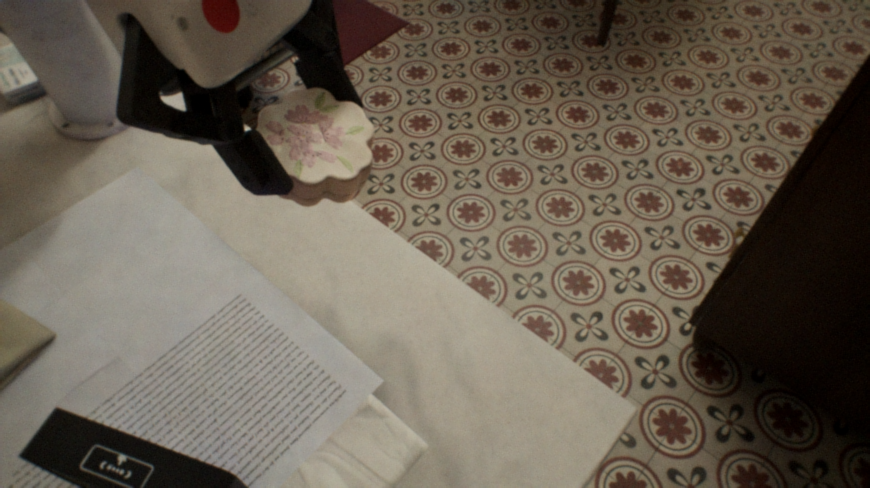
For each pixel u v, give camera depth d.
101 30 0.701
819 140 0.982
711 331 1.454
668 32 2.403
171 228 0.661
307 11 0.331
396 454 0.509
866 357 1.191
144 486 0.422
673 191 1.896
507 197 1.891
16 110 0.784
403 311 0.594
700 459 1.398
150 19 0.259
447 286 0.611
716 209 1.849
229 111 0.293
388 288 0.611
